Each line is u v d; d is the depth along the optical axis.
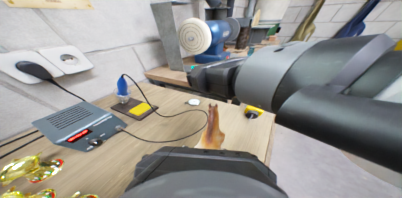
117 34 0.422
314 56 0.068
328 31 1.505
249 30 0.814
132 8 0.425
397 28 1.267
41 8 0.274
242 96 0.117
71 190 0.215
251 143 0.284
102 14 0.366
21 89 0.301
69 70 0.328
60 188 0.219
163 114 0.382
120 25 0.418
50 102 0.356
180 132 0.318
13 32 0.259
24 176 0.215
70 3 0.305
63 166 0.252
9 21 0.250
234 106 0.404
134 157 0.264
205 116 0.367
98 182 0.225
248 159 0.093
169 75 0.540
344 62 0.058
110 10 0.378
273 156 0.946
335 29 1.466
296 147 1.005
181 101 0.439
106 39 0.402
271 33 1.513
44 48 0.282
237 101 0.467
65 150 0.284
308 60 0.070
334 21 1.419
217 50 0.591
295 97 0.060
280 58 0.083
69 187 0.220
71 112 0.282
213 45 0.551
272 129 0.317
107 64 0.437
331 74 0.060
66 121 0.257
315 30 1.549
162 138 0.304
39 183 0.227
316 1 1.360
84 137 0.249
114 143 0.296
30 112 0.331
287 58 0.079
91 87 0.427
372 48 0.056
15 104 0.304
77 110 0.288
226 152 0.108
